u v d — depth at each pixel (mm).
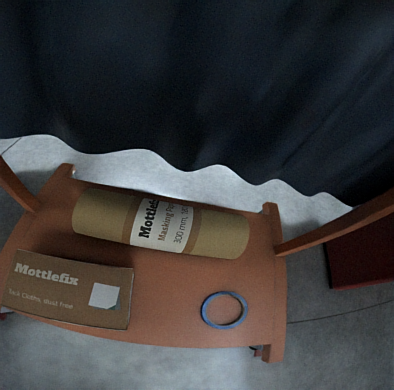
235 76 269
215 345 252
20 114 409
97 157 665
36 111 419
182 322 279
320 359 296
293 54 243
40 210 366
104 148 480
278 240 451
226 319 294
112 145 483
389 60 179
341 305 435
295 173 533
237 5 151
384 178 429
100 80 300
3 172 237
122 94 354
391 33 118
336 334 357
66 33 193
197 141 410
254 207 657
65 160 623
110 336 234
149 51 277
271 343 264
